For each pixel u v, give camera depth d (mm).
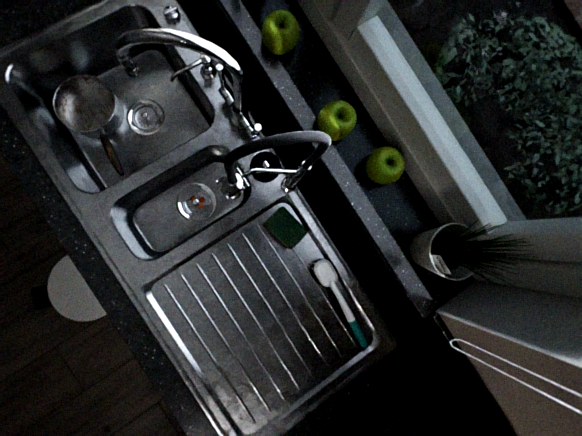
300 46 741
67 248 825
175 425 1674
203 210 997
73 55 927
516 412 669
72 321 1646
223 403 852
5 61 834
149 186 897
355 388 895
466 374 747
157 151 1055
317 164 823
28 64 869
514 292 639
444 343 757
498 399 711
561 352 460
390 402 861
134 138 1048
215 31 912
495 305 637
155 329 836
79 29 865
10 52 837
